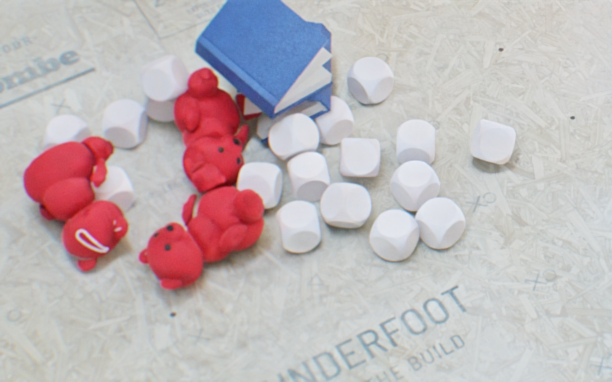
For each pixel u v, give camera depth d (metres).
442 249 2.285
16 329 2.181
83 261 2.231
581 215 2.330
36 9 2.558
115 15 2.555
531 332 2.201
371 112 2.442
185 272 2.181
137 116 2.359
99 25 2.540
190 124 2.313
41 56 2.495
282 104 2.294
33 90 2.451
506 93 2.474
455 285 2.247
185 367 2.151
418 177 2.300
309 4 2.582
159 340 2.176
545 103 2.464
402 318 2.209
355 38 2.538
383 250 2.254
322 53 2.323
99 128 2.407
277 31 2.299
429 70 2.500
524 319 2.214
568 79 2.496
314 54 2.277
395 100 2.459
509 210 2.332
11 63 2.484
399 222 2.249
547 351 2.183
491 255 2.281
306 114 2.359
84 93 2.450
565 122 2.441
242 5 2.322
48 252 2.262
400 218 2.253
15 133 2.397
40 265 2.248
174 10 2.565
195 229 2.218
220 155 2.281
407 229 2.242
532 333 2.200
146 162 2.369
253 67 2.296
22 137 2.392
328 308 2.217
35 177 2.223
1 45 2.507
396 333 2.194
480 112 2.449
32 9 2.558
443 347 2.181
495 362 2.170
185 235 2.195
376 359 2.167
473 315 2.216
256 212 2.205
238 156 2.302
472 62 2.513
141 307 2.209
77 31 2.531
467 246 2.290
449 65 2.508
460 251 2.284
